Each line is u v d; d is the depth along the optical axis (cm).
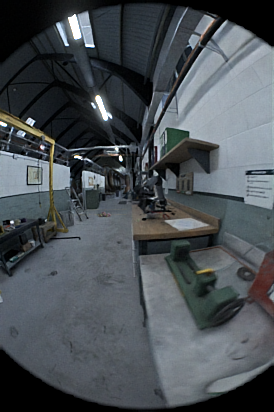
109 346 50.5
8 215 142.9
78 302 92.8
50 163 247.2
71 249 204.2
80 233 287.2
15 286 73.0
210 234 86.1
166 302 34.6
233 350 9.8
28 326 35.5
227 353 9.7
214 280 32.1
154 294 38.8
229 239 67.5
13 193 158.4
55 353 24.8
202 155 90.8
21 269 108.4
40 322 48.7
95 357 36.4
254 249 45.9
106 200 992.6
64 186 405.5
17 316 36.9
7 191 139.4
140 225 91.5
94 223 376.3
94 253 201.0
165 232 77.4
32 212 227.3
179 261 57.2
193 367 9.0
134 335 64.9
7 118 71.4
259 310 19.0
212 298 23.7
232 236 65.0
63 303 84.9
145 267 56.3
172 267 52.6
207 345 15.0
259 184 46.5
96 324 71.2
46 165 278.8
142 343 56.8
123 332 67.2
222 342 14.2
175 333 21.6
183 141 76.8
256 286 26.0
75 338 49.4
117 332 66.4
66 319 66.5
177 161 146.4
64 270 140.9
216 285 39.2
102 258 187.9
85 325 66.9
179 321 25.9
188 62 50.2
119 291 119.9
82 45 81.0
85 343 47.7
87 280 131.2
